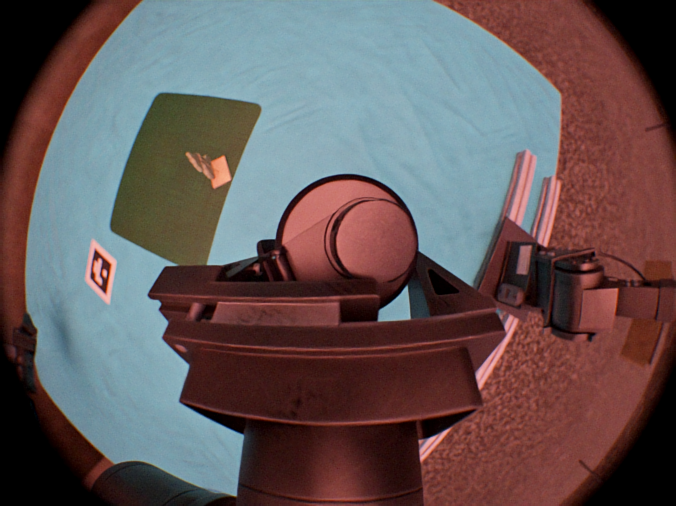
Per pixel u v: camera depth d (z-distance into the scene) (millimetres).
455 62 347
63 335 315
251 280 111
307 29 327
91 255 319
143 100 312
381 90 343
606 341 1326
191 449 353
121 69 297
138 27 287
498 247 329
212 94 324
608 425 1597
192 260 336
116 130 310
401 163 350
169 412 346
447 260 362
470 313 90
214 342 58
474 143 356
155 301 336
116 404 335
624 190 1262
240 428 77
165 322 339
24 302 317
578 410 1363
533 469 1382
